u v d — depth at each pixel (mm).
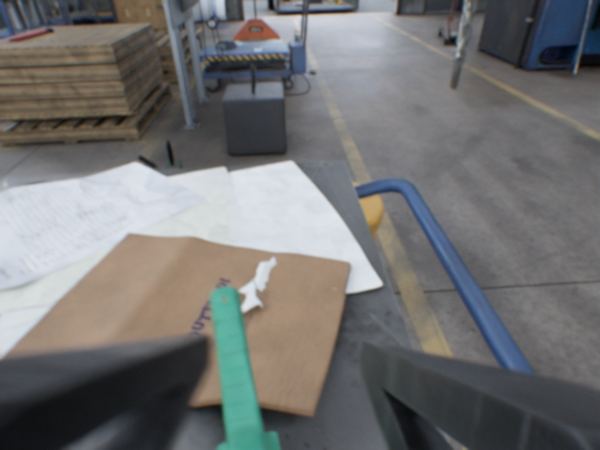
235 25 8171
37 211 552
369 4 11152
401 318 381
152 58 3457
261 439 211
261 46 4068
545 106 3343
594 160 2457
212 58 3781
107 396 58
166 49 4092
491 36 4984
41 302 408
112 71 2701
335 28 7445
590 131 2853
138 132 2932
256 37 5589
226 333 223
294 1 11116
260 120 2509
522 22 4349
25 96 2763
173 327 371
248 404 216
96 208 564
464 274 457
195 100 3760
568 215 1951
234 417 214
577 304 1457
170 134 3025
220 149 2756
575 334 1343
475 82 4033
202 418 303
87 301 403
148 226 523
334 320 367
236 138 2570
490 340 389
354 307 395
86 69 2683
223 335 223
